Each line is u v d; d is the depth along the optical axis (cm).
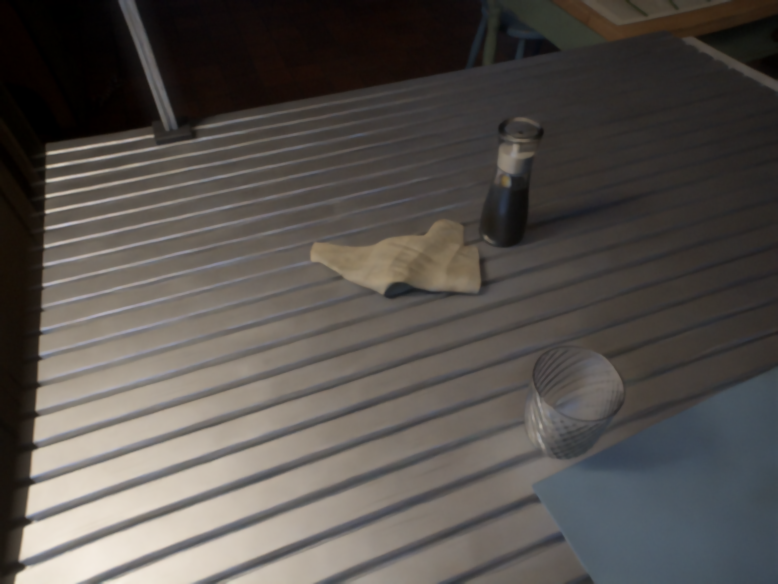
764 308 70.1
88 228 79.4
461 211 82.4
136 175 87.8
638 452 56.8
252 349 65.8
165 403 60.8
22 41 222.0
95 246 76.9
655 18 145.9
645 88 108.0
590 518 52.4
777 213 82.2
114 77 268.6
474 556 50.3
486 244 77.7
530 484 54.7
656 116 100.1
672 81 109.3
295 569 49.5
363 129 97.1
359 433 58.2
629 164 91.6
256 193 85.0
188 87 273.3
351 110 101.3
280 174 88.3
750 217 81.6
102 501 53.5
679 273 74.6
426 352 65.7
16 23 218.2
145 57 85.2
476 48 242.8
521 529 51.9
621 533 51.5
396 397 62.5
